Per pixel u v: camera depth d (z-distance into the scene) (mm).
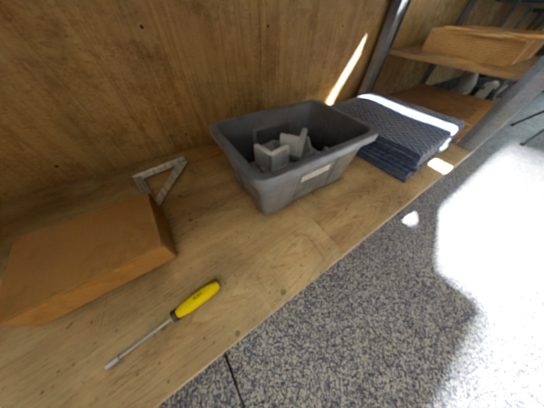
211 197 528
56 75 410
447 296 554
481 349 470
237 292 359
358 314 512
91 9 379
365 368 436
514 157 1120
